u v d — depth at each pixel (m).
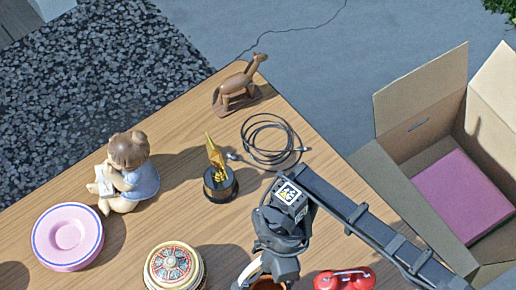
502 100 2.280
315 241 1.638
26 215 1.683
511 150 2.330
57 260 1.585
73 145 2.632
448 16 2.883
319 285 1.467
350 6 2.917
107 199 1.658
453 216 2.404
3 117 2.695
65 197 1.703
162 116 1.806
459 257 2.078
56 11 2.894
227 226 1.660
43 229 1.621
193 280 1.509
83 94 2.738
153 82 2.756
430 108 2.336
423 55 2.794
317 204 1.238
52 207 1.645
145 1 2.950
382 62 2.782
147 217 1.675
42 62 2.813
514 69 2.235
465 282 1.131
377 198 1.686
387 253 1.152
